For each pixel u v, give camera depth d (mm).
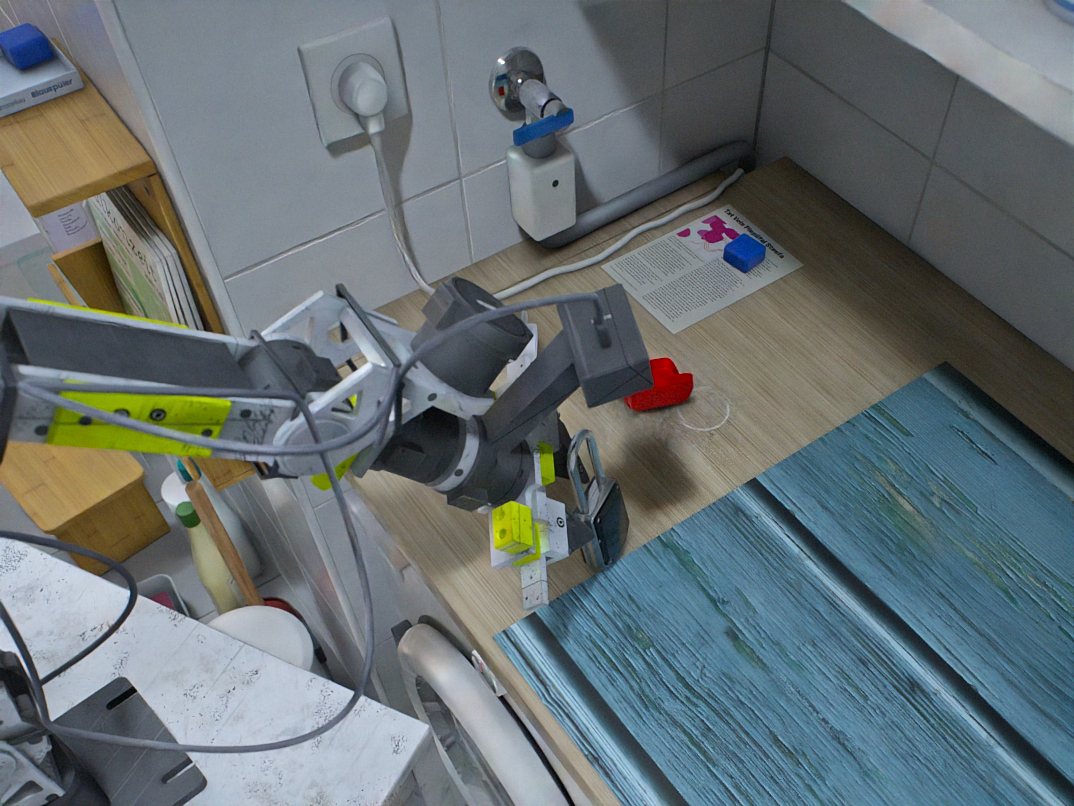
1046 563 881
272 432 581
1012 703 809
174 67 767
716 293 1060
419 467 677
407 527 895
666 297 1056
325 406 579
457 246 1056
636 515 905
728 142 1199
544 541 743
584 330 651
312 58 815
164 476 2071
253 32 784
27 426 493
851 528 899
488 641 834
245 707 830
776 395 985
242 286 933
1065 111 466
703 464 937
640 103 1074
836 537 893
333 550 1272
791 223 1123
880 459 942
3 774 652
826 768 777
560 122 921
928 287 1070
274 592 1925
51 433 499
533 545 725
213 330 980
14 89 881
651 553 882
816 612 852
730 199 1144
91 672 845
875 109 1049
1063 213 931
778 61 1128
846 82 1063
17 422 489
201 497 1487
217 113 810
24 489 1815
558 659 824
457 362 634
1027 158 933
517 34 927
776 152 1205
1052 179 923
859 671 822
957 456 945
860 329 1035
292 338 613
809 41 1076
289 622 1570
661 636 837
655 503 912
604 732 790
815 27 1060
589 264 1077
